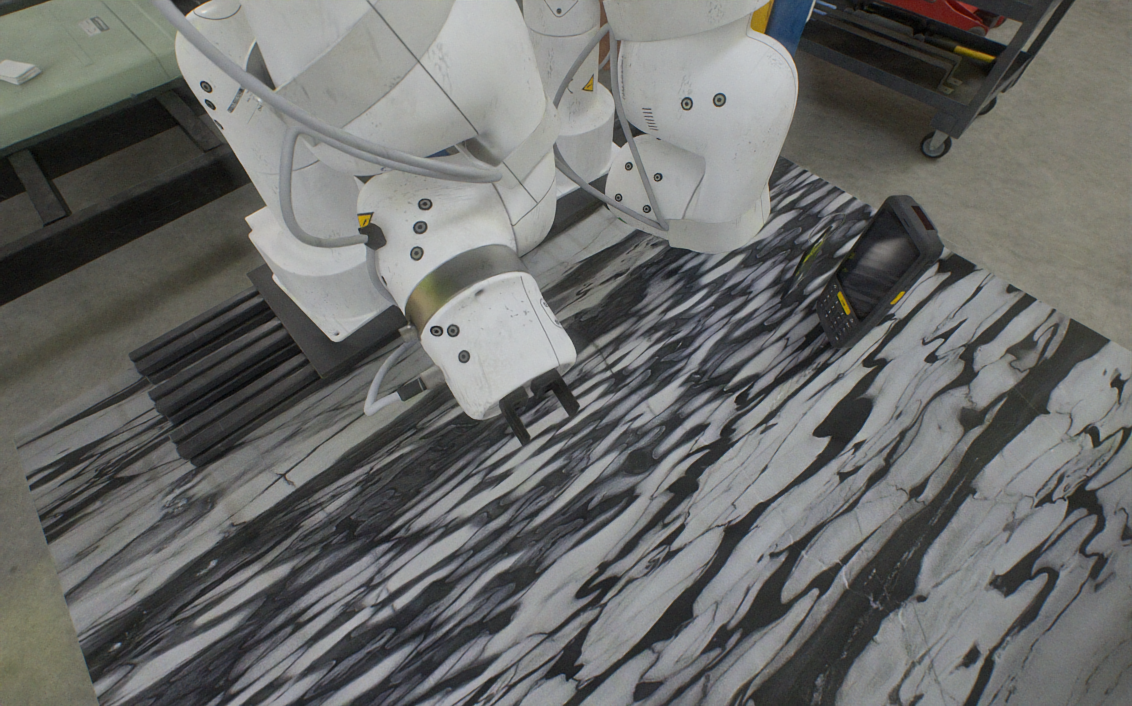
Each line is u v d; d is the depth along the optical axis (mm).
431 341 300
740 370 564
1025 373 555
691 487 495
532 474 505
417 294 297
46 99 1424
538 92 282
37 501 500
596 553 465
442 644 429
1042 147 2096
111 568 466
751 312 606
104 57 1516
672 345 583
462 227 303
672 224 434
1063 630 425
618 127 755
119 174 2117
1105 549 458
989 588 443
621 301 618
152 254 1871
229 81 369
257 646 430
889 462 505
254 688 415
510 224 324
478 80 253
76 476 513
